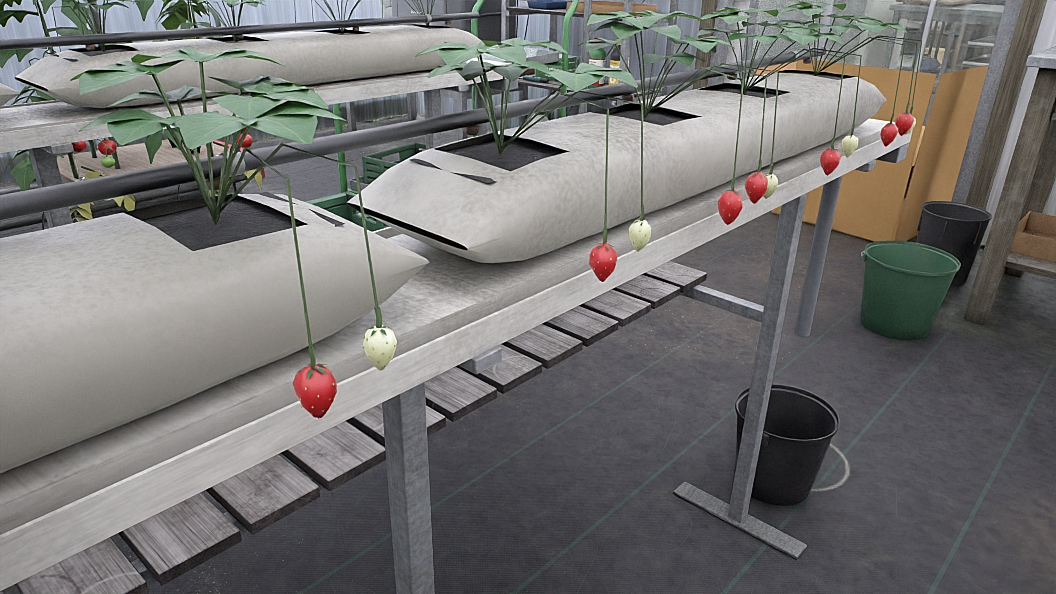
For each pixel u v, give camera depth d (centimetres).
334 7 474.0
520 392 209.2
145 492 42.4
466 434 190.6
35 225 321.3
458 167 68.2
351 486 171.3
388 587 144.6
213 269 45.9
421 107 540.7
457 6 390.5
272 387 50.4
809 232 335.6
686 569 150.6
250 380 51.2
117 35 127.4
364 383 52.5
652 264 78.2
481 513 164.1
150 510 43.0
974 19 419.0
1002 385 218.5
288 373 52.1
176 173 53.5
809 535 160.2
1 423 38.4
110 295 41.9
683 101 96.3
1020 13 281.9
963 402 209.7
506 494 170.0
